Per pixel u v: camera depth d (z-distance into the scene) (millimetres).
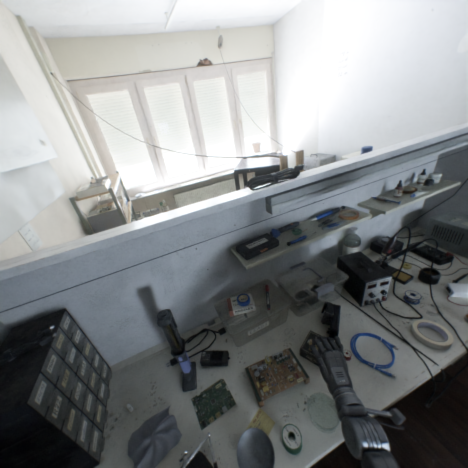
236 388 762
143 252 777
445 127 1882
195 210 460
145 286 834
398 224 1340
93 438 707
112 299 802
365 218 950
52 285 702
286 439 603
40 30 2264
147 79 2912
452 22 1681
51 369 581
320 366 613
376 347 804
